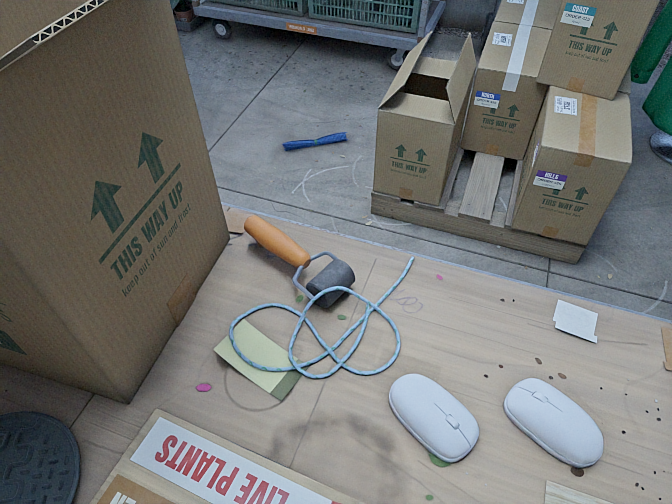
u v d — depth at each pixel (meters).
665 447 0.507
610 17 1.500
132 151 0.451
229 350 0.573
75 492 0.484
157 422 0.516
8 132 0.325
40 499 0.477
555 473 0.491
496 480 0.488
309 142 2.285
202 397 0.547
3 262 0.361
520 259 1.842
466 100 1.798
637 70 2.151
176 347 0.588
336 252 0.684
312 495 0.468
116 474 0.483
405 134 1.676
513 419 0.520
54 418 0.520
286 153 2.267
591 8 1.506
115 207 0.446
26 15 0.513
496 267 1.818
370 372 0.560
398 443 0.512
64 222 0.390
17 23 0.525
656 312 1.683
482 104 1.908
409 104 1.662
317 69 2.754
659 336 0.592
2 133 0.321
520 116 1.892
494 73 1.805
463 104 1.714
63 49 0.352
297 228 0.714
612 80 1.617
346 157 2.244
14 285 0.386
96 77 0.388
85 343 0.447
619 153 1.481
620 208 2.013
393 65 2.721
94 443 0.515
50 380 0.562
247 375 0.561
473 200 1.878
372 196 1.926
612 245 1.883
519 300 0.628
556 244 1.784
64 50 0.353
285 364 0.571
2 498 0.478
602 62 1.594
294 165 2.211
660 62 2.777
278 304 0.622
